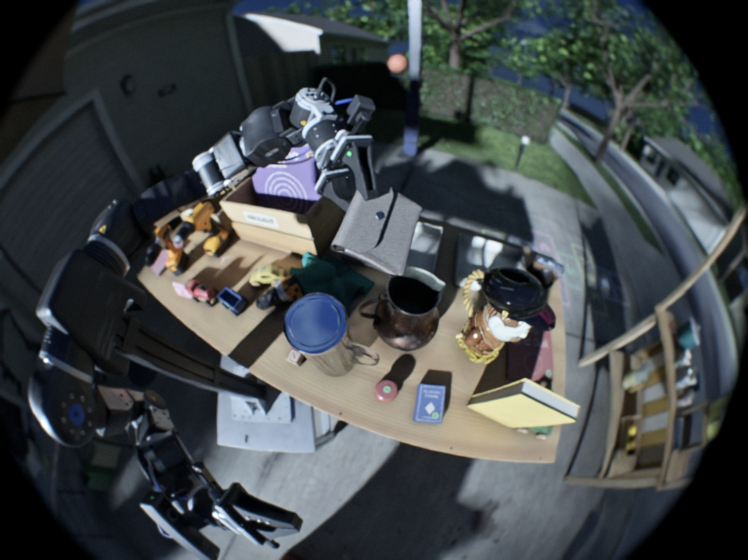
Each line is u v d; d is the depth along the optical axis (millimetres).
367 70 3859
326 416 936
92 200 1326
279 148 309
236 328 597
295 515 129
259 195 796
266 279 659
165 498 89
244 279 705
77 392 87
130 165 1611
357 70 3857
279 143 298
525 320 299
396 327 466
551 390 412
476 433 392
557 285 608
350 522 658
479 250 718
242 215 689
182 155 2355
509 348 498
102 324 159
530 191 2231
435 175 2390
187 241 863
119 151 1373
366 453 914
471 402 428
